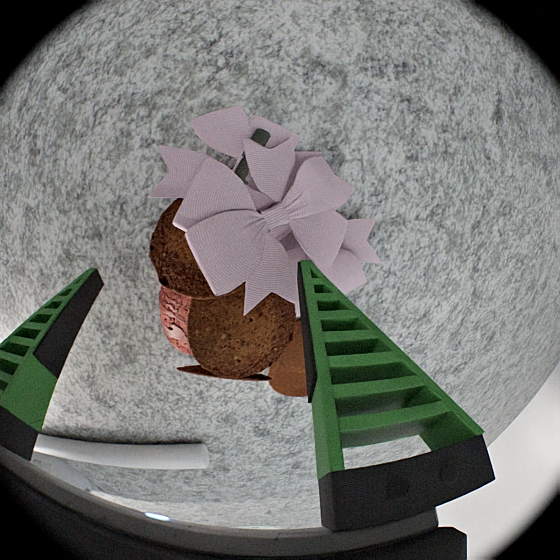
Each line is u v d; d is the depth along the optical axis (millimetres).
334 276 121
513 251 183
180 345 138
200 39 89
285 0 81
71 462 251
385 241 159
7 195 99
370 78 111
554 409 358
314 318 70
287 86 110
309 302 75
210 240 90
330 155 131
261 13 85
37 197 108
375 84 113
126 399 191
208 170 93
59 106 86
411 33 94
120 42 78
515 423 471
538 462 331
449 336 214
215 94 107
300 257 126
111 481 281
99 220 125
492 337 234
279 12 86
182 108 107
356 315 71
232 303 121
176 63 94
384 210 149
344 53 102
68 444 200
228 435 229
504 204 159
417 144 132
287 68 105
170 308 126
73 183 111
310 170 105
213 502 333
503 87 110
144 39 81
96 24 65
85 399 187
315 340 63
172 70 95
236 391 200
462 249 172
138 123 106
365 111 120
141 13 71
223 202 96
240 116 107
